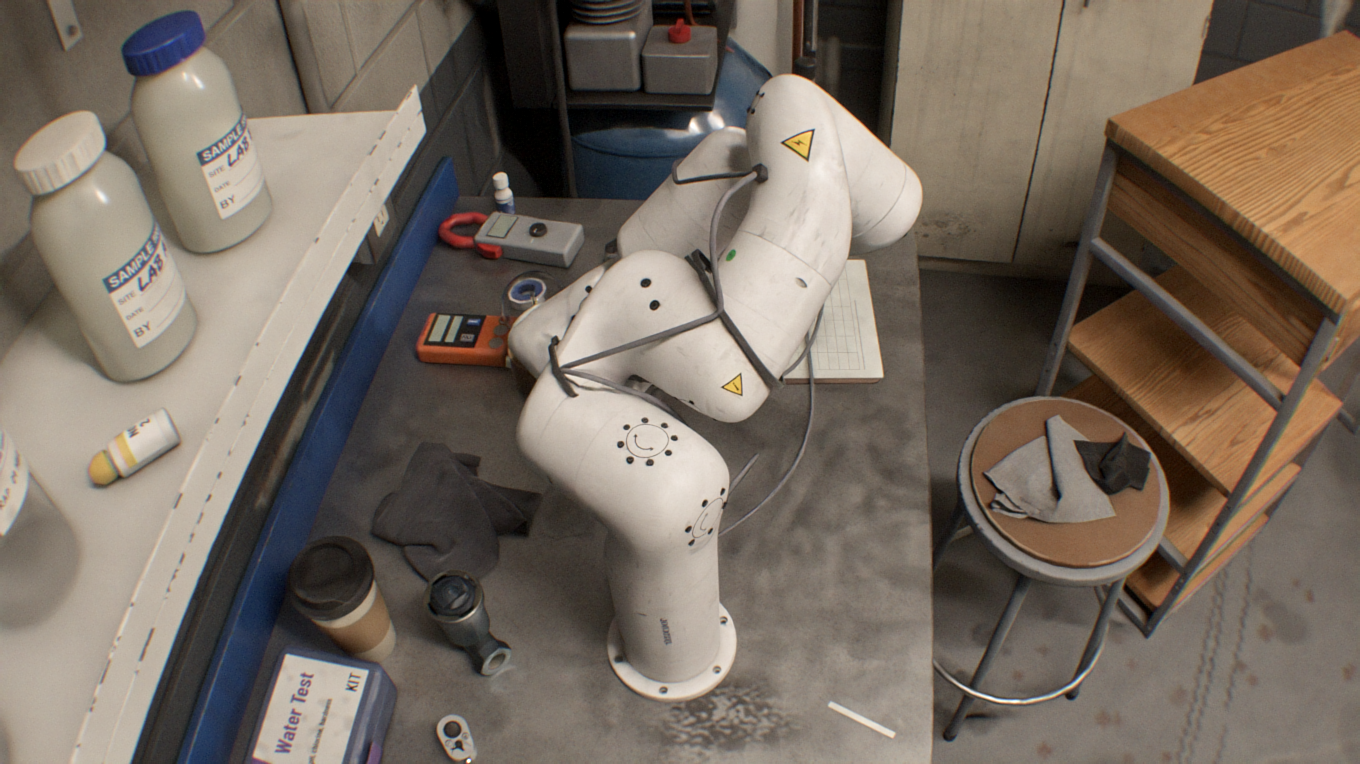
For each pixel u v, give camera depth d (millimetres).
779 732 855
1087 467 1378
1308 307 1217
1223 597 1890
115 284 460
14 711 363
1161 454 1854
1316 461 2125
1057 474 1362
